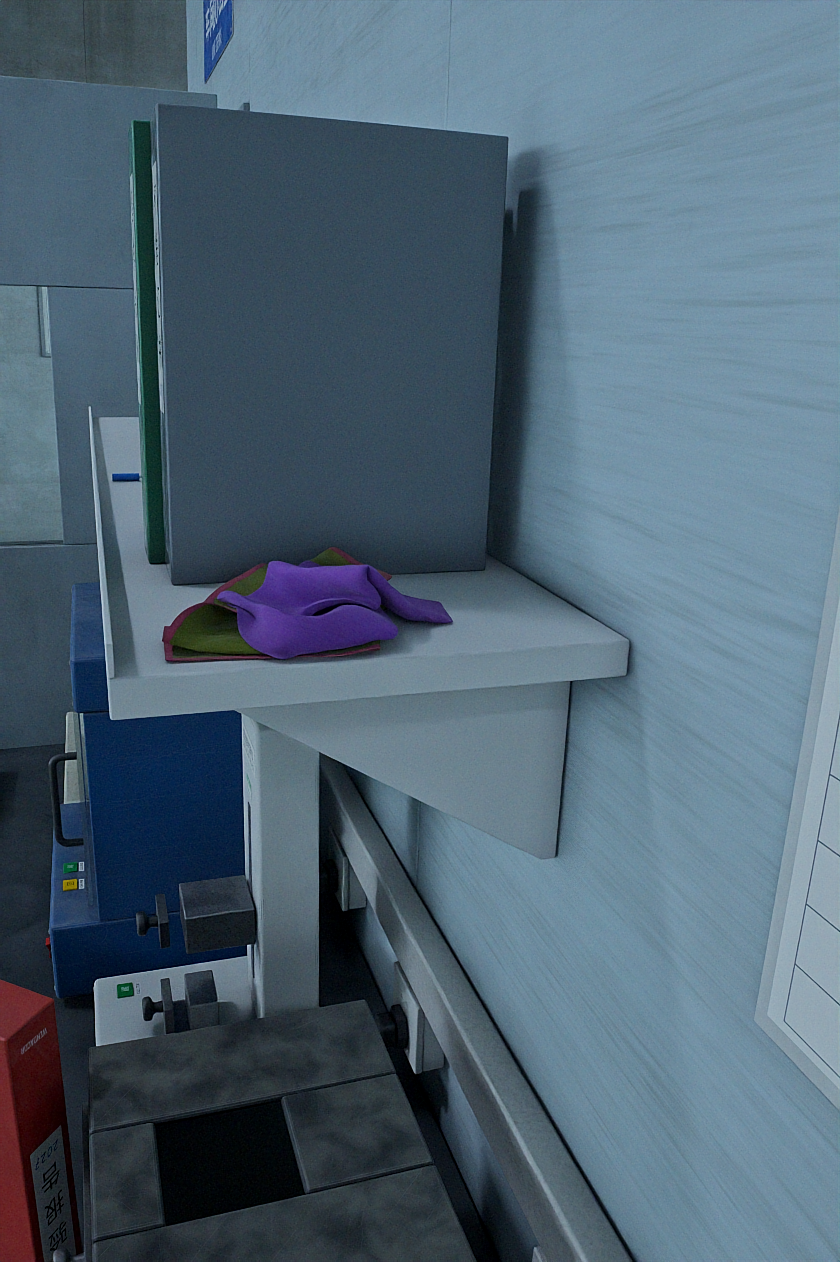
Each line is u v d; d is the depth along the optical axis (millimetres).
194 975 1110
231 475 705
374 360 714
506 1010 882
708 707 558
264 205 659
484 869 913
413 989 1033
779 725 499
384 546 758
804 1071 485
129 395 1947
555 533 730
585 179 653
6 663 2023
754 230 492
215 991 1085
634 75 587
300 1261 653
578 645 620
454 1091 1038
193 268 657
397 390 725
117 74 6350
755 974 530
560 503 719
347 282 691
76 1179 995
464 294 720
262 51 1705
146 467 751
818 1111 486
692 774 577
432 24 905
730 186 508
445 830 1014
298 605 649
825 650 455
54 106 1758
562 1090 777
